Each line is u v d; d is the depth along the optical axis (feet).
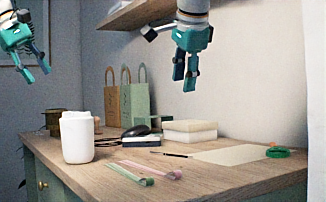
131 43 6.024
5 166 7.799
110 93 5.590
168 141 3.733
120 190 1.882
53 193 3.171
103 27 5.529
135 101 4.906
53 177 3.102
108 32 6.992
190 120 3.981
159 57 5.168
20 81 8.005
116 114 5.431
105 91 5.752
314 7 1.432
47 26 8.288
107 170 2.402
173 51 4.810
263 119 3.372
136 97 4.914
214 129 3.675
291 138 3.064
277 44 3.159
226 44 3.813
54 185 3.090
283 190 2.067
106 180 2.116
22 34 2.502
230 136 3.829
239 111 3.682
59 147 3.548
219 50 3.927
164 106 5.105
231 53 3.748
